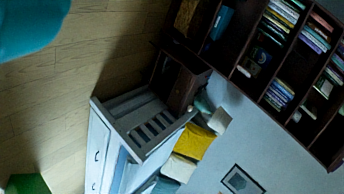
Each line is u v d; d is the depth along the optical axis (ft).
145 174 6.022
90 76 4.483
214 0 5.534
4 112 2.822
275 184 5.832
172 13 5.507
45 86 3.463
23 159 3.778
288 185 5.538
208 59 5.433
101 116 4.716
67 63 3.675
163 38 6.259
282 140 5.396
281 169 5.598
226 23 5.124
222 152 6.846
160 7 5.188
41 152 4.253
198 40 6.223
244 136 6.175
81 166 6.347
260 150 5.930
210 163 7.294
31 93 3.227
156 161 6.216
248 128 6.023
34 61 2.960
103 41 4.215
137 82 6.492
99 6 3.561
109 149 4.992
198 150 6.747
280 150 5.500
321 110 4.377
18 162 3.663
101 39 4.129
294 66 4.641
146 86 6.675
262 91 4.912
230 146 6.588
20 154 3.627
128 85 6.137
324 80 3.746
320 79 3.791
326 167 3.812
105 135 4.804
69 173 5.900
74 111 4.635
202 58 5.289
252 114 5.831
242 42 5.385
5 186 3.532
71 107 4.465
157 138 4.894
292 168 5.352
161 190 8.216
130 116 5.080
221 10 4.712
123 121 4.846
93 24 3.702
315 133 4.025
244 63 5.369
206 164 7.423
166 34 6.266
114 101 5.483
